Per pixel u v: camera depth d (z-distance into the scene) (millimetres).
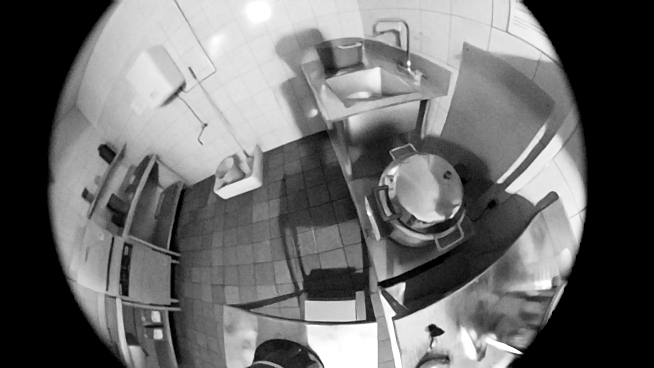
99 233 441
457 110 521
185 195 2087
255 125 1643
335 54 808
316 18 860
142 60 463
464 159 582
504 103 247
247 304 418
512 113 227
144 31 377
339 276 1016
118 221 806
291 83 1344
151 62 532
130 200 1080
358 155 1259
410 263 593
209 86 1126
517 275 125
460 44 307
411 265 586
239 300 1046
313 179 1548
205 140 1602
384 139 1277
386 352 578
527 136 188
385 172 648
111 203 777
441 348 132
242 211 1573
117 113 760
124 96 696
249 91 1305
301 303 843
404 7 430
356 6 777
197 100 1188
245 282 1137
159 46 555
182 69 878
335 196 1388
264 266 1192
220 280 1186
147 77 590
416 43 552
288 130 1804
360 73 862
